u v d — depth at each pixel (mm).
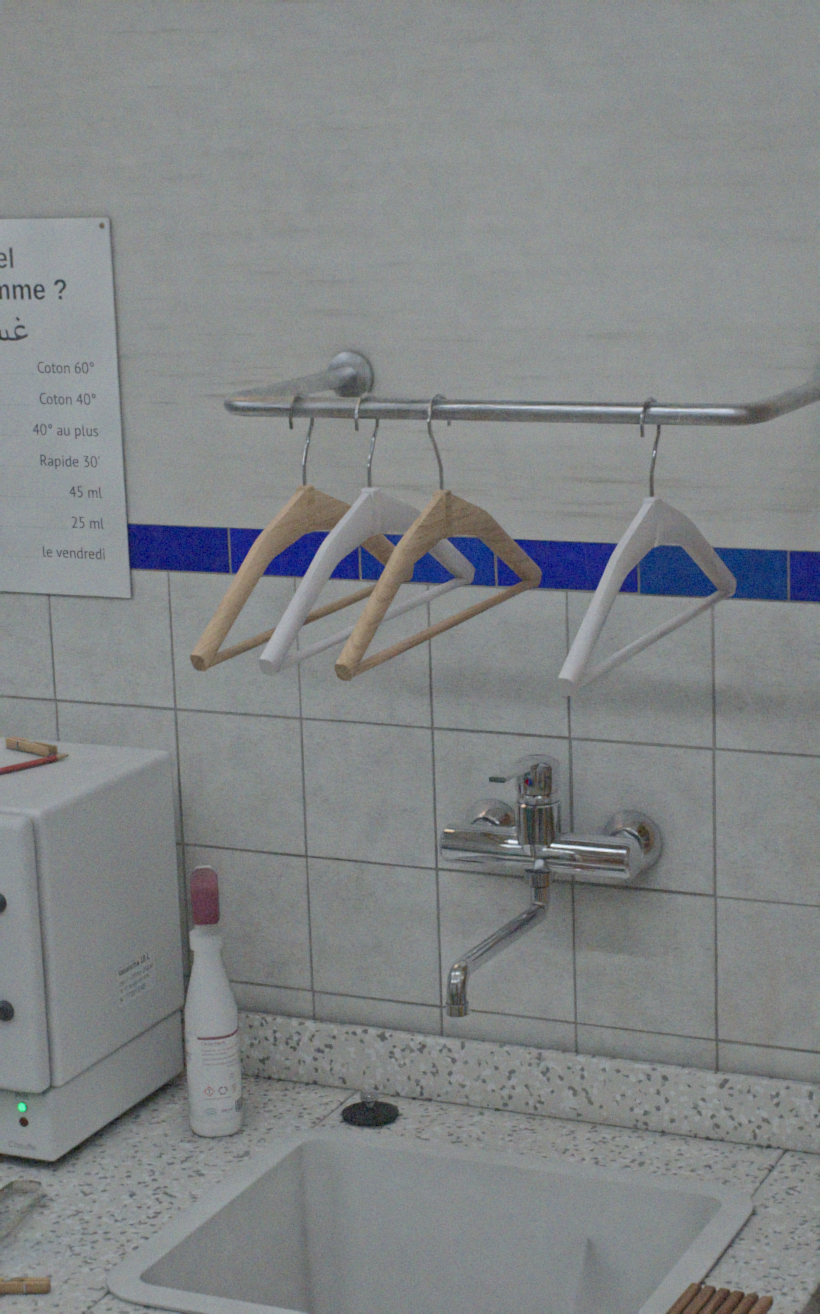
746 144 2352
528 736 2566
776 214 2354
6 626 2797
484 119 2451
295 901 2717
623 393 2450
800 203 2342
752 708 2461
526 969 2620
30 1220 2420
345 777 2660
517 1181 2494
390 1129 2609
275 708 2679
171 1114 2668
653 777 2518
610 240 2424
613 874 2469
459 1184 2521
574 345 2460
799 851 2471
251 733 2697
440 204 2487
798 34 2312
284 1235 2538
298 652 2166
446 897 2641
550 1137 2575
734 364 2399
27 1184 2480
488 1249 2520
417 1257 2554
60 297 2678
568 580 2512
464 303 2498
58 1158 2563
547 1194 2483
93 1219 2417
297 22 2509
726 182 2367
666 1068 2561
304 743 2672
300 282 2566
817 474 2388
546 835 2489
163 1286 2324
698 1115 2555
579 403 2175
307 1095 2707
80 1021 2542
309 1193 2581
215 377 2628
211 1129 2598
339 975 2713
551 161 2432
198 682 2711
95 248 2649
